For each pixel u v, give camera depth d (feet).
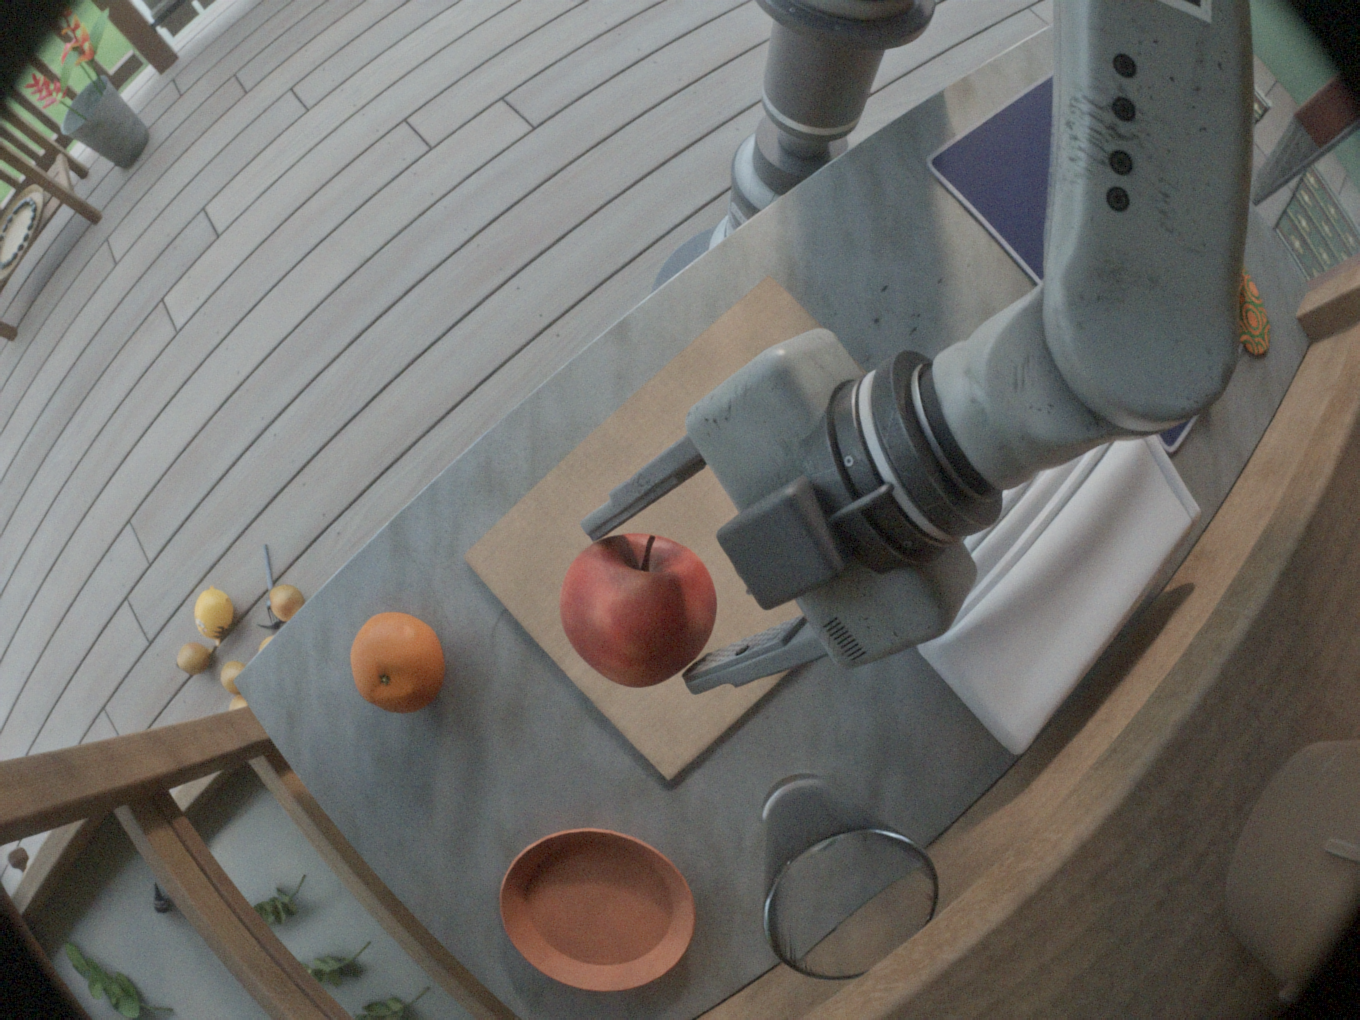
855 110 2.108
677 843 1.565
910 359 0.743
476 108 4.878
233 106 4.958
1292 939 0.282
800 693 1.602
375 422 4.615
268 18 5.090
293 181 4.836
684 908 1.502
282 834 1.971
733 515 1.629
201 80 5.019
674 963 1.465
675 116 4.851
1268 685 0.426
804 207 1.725
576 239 4.742
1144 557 1.412
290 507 4.557
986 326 0.644
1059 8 0.448
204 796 1.927
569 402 1.672
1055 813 0.467
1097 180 0.477
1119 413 0.533
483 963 1.526
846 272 1.705
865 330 1.689
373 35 5.002
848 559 0.727
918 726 1.591
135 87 5.063
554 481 1.638
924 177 1.737
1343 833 0.279
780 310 1.679
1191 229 0.459
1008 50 1.798
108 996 1.181
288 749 1.585
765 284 1.686
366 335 4.682
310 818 1.902
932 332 1.689
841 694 1.601
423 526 1.644
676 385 1.660
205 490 4.573
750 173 2.713
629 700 1.587
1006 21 5.012
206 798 1.968
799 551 0.727
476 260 4.732
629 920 1.531
